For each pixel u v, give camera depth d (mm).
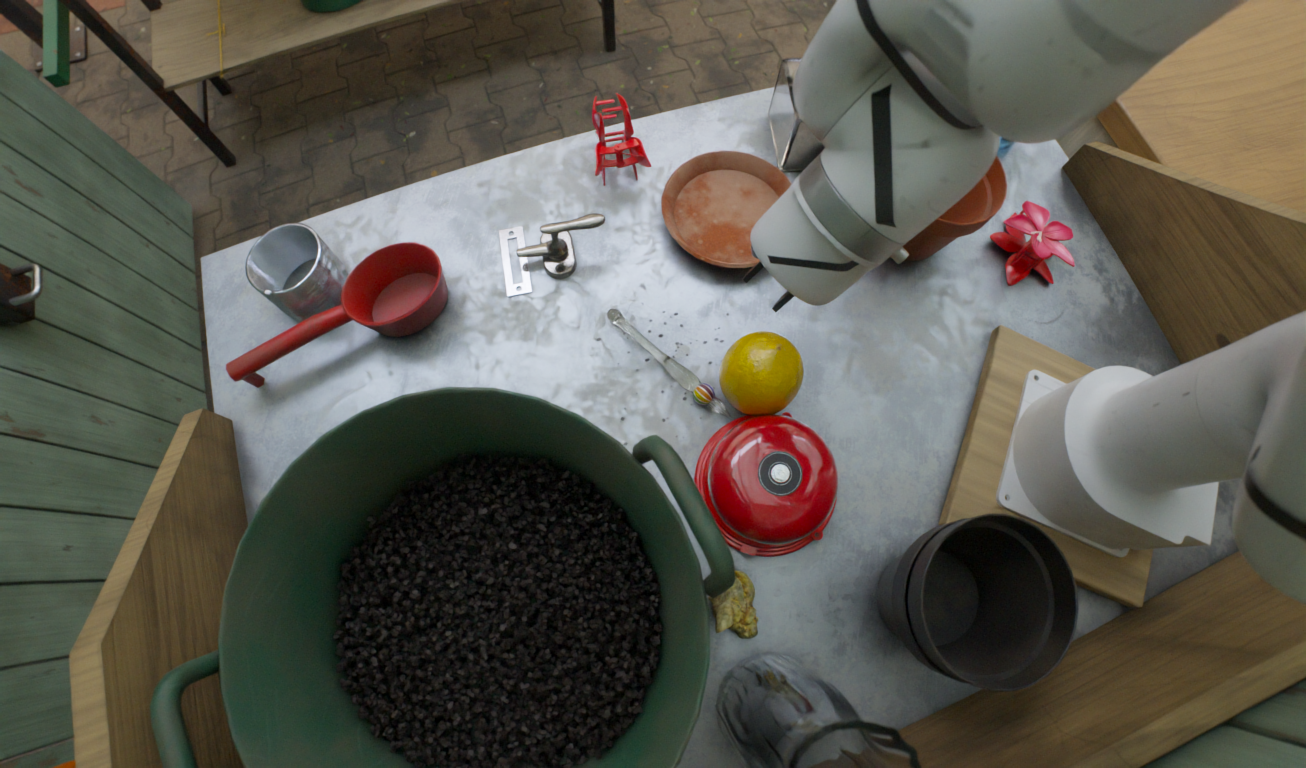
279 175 1567
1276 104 596
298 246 515
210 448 446
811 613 460
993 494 475
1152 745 290
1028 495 468
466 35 1734
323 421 493
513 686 432
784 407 472
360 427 375
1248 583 408
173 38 1333
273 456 482
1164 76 600
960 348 531
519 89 1669
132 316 1155
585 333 524
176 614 350
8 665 711
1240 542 239
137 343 1148
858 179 330
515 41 1728
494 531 435
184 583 367
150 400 1140
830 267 364
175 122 1620
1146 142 572
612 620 420
